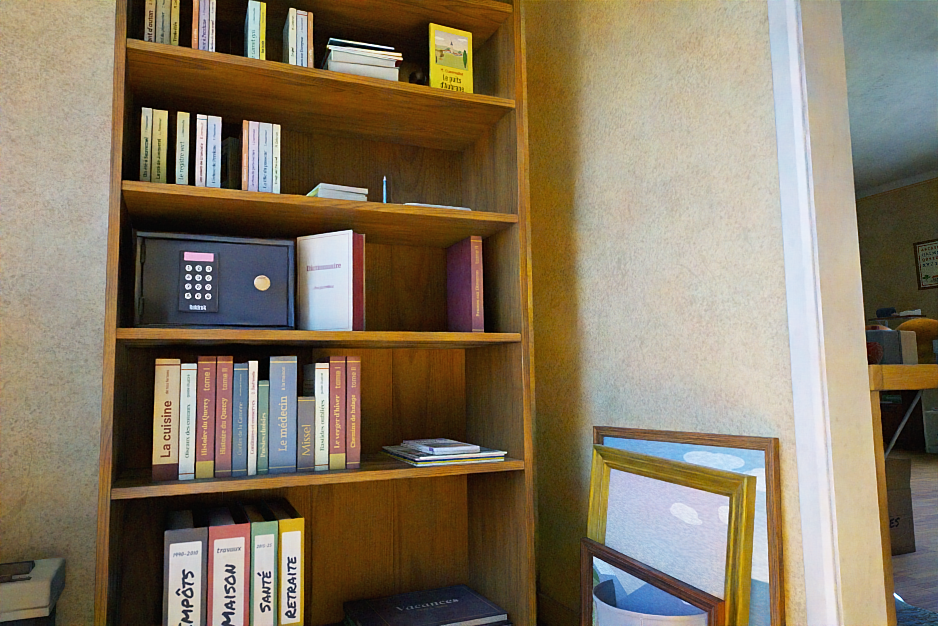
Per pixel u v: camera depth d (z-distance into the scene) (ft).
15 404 4.854
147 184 4.227
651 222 4.921
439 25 5.294
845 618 3.450
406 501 5.787
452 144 6.104
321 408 4.694
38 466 4.871
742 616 3.782
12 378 4.863
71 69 5.207
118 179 4.154
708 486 4.084
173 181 5.318
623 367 5.192
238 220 4.995
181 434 4.326
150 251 4.450
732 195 4.200
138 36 5.313
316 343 4.907
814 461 3.571
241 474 4.446
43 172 5.066
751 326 4.037
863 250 22.091
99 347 5.095
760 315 3.976
